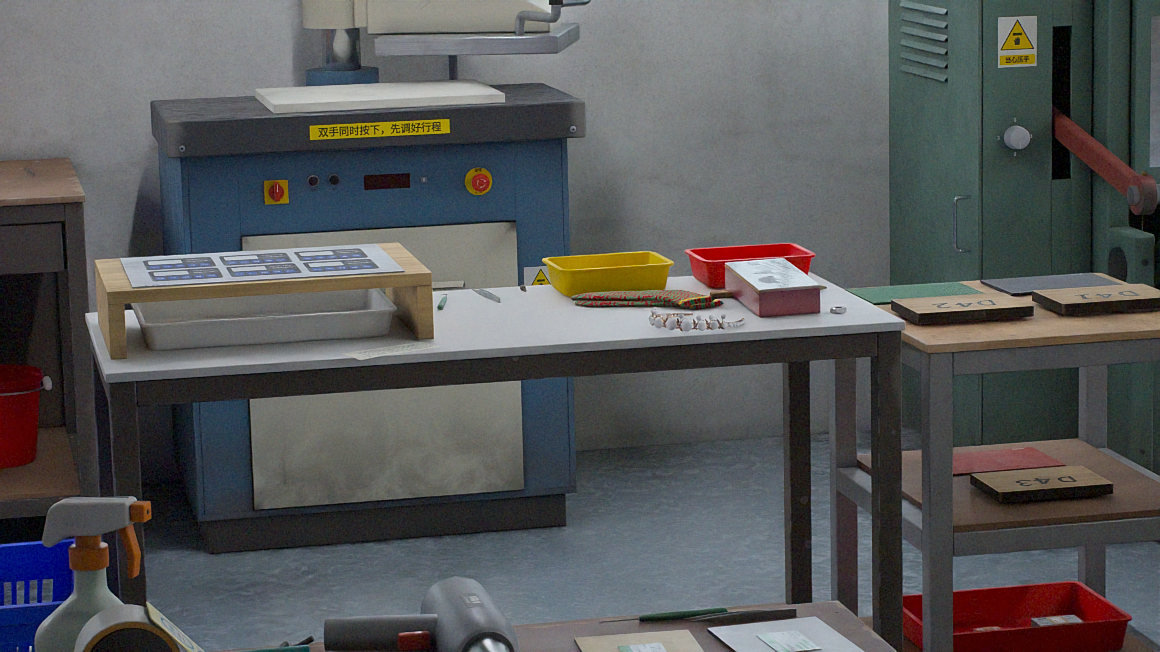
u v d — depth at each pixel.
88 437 6.307
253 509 6.379
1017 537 4.723
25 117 6.865
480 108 6.260
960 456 5.159
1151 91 6.413
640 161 7.205
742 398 7.369
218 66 6.942
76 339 6.264
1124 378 6.425
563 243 6.415
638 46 7.153
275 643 5.695
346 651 2.932
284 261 4.676
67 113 6.885
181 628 5.816
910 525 4.782
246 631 5.783
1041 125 6.478
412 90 6.421
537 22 6.574
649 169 7.213
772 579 6.063
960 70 6.536
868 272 7.383
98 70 6.883
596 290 4.905
